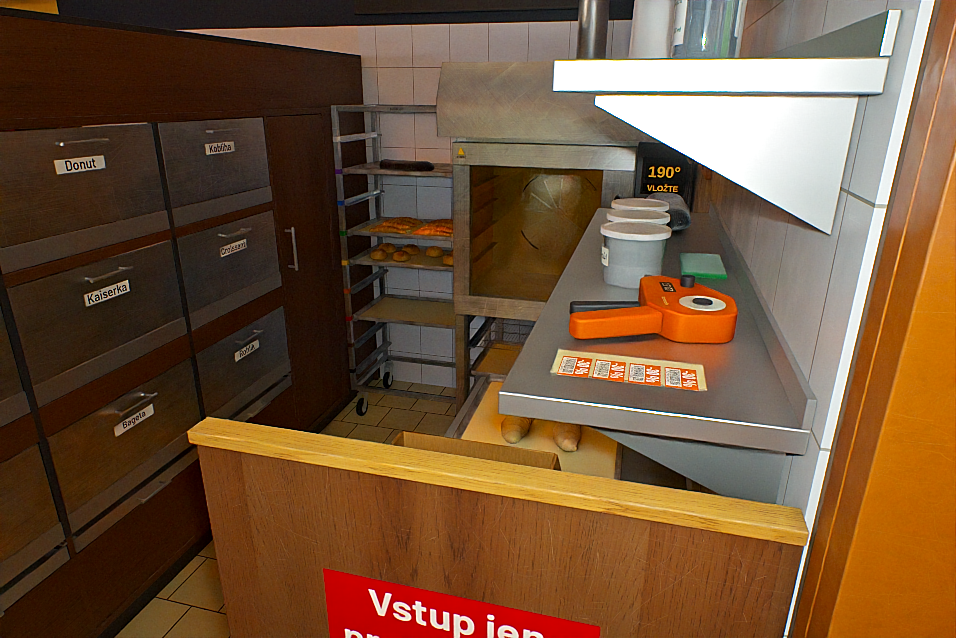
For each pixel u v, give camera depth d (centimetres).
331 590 68.9
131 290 192.3
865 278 46.1
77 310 174.5
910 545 42.0
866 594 44.0
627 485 57.4
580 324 71.5
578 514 57.2
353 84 318.5
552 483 57.6
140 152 190.6
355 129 325.3
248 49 235.2
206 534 243.4
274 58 251.5
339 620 70.1
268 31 334.3
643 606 58.7
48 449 169.6
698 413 56.9
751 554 53.9
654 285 82.6
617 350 70.8
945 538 41.2
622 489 56.8
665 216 103.7
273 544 68.9
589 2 261.3
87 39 169.1
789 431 54.5
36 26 155.1
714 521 53.3
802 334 60.2
